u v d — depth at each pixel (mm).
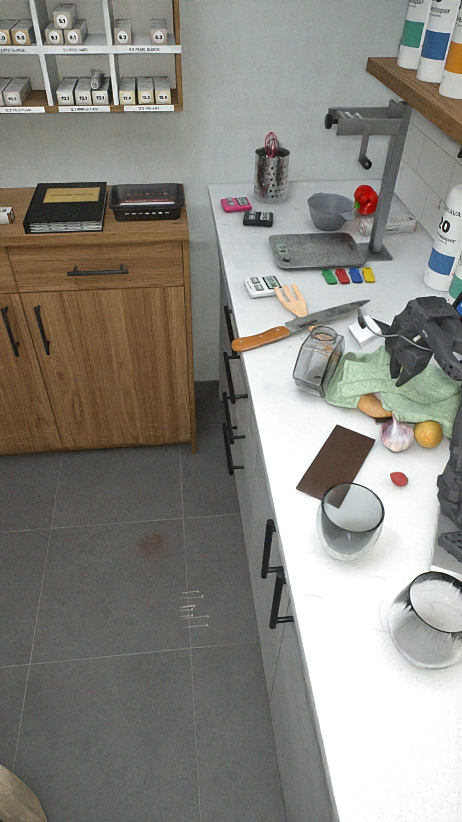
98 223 1439
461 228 1149
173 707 1445
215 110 1576
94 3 1369
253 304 1200
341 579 716
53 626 1601
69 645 1561
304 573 721
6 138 1567
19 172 1634
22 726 1407
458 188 1127
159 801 1294
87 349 1719
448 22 1058
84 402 1870
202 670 1516
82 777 1327
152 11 1393
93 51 1301
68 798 1296
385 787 548
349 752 570
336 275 1298
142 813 1277
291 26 1455
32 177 1648
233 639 1581
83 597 1669
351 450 875
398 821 528
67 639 1574
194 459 2087
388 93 1594
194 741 1388
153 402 1904
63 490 1968
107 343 1712
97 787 1313
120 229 1462
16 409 1858
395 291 1250
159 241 1498
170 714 1433
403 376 859
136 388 1851
